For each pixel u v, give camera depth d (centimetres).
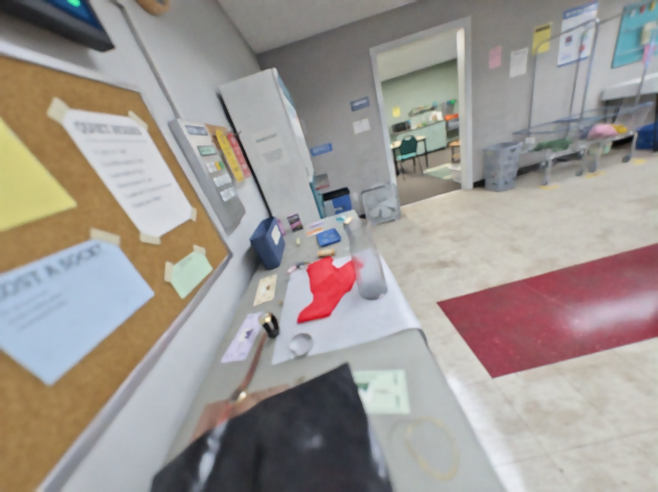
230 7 175.0
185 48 93.3
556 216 224.8
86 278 34.8
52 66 38.2
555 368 110.8
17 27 36.8
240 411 40.9
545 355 117.1
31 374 26.7
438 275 195.2
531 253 187.6
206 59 112.3
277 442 32.4
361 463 29.1
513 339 128.9
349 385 39.1
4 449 23.5
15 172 30.2
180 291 52.1
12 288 27.1
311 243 101.7
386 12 257.6
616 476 77.8
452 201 331.0
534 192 284.3
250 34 219.9
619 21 278.3
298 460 29.8
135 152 50.8
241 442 35.7
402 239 270.3
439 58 607.7
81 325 32.6
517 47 281.5
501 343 128.8
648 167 261.0
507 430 95.7
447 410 32.5
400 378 38.2
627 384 98.2
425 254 229.0
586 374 105.3
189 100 84.6
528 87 301.3
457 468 27.1
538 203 257.3
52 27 38.4
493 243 214.0
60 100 38.5
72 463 27.6
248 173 113.5
